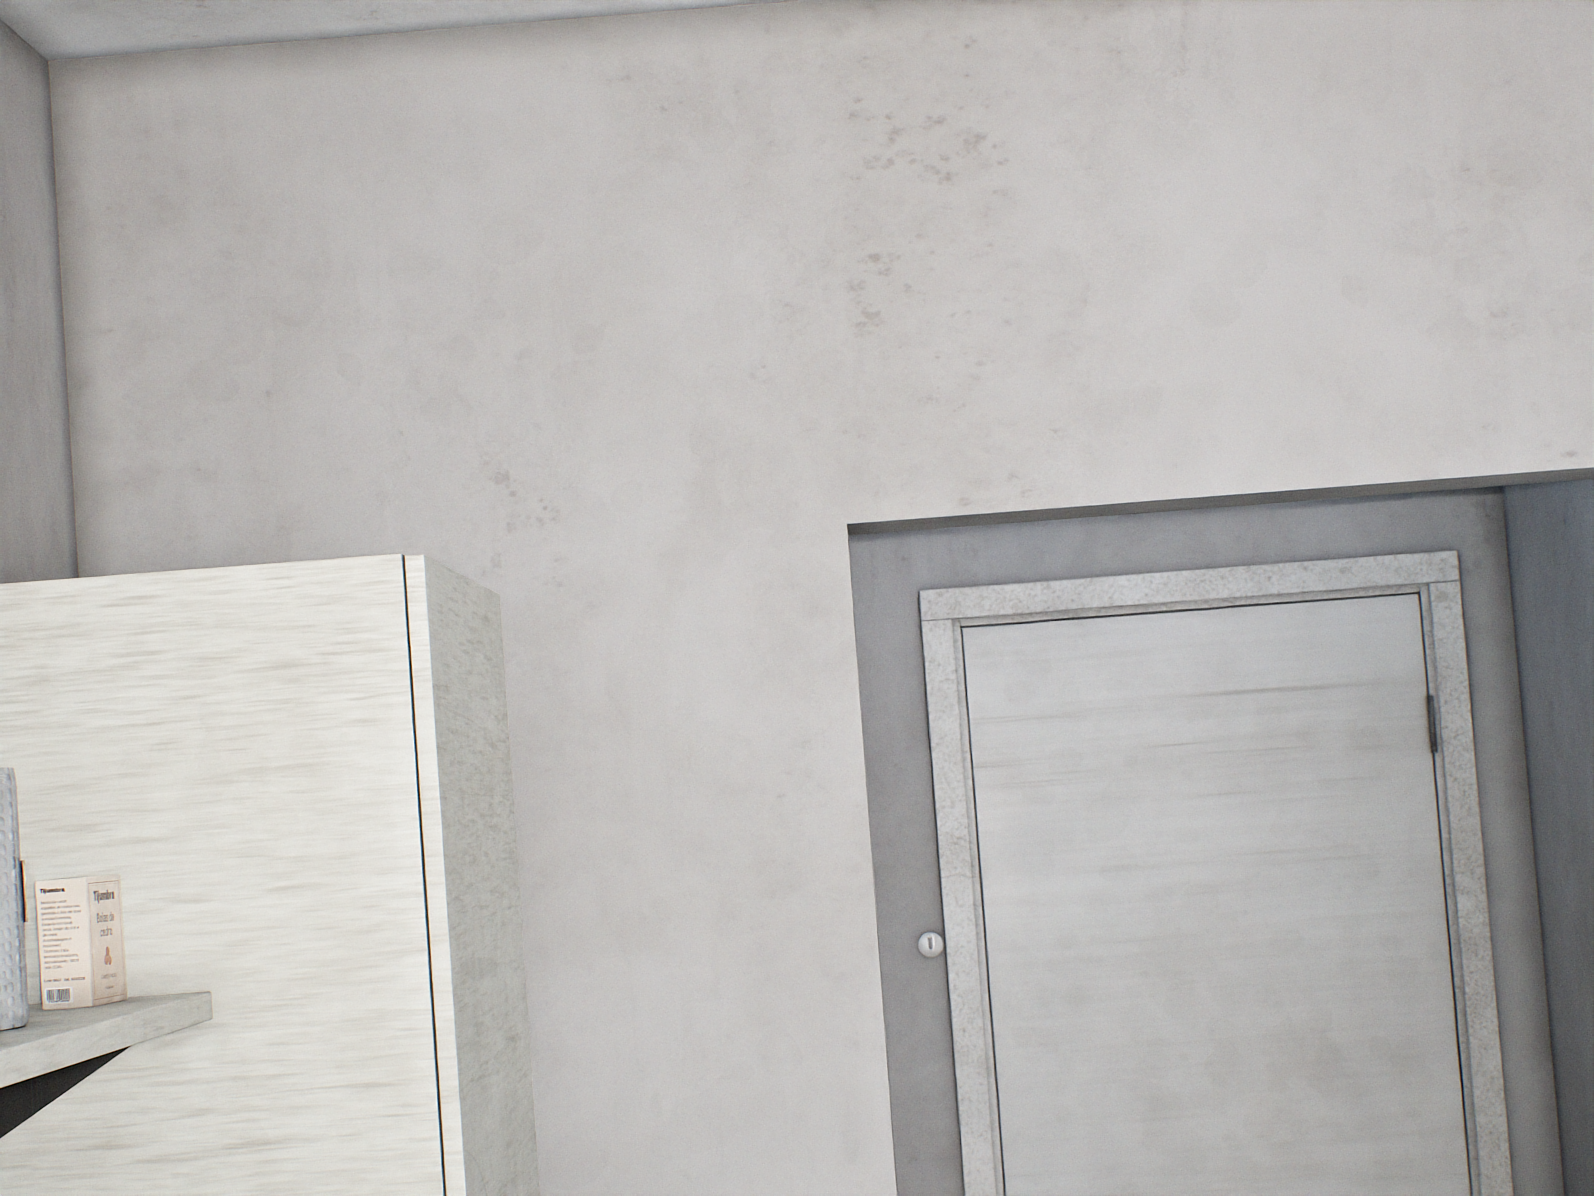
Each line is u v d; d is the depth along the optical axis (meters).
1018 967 4.724
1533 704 4.633
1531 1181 4.680
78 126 3.453
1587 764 4.305
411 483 3.417
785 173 3.425
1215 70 3.418
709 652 3.395
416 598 2.807
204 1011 2.723
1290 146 3.410
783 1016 3.368
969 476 3.398
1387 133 3.408
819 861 3.377
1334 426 3.390
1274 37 3.418
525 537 3.409
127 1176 2.780
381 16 3.374
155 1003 2.606
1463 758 4.711
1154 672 4.745
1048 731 4.745
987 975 4.761
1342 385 3.392
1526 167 3.401
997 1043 4.718
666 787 3.387
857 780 3.381
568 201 3.431
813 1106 3.361
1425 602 4.740
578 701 3.396
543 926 3.382
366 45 3.449
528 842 3.388
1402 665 4.735
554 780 3.391
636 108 3.435
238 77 3.451
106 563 3.421
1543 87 3.406
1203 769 4.734
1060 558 4.761
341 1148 2.776
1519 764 4.720
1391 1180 4.687
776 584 3.397
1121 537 4.760
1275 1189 4.691
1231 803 4.729
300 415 3.425
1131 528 4.760
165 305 3.437
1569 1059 4.568
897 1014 4.725
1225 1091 4.703
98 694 2.808
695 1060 3.368
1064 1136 4.706
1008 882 4.732
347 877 2.791
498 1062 3.057
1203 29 3.421
